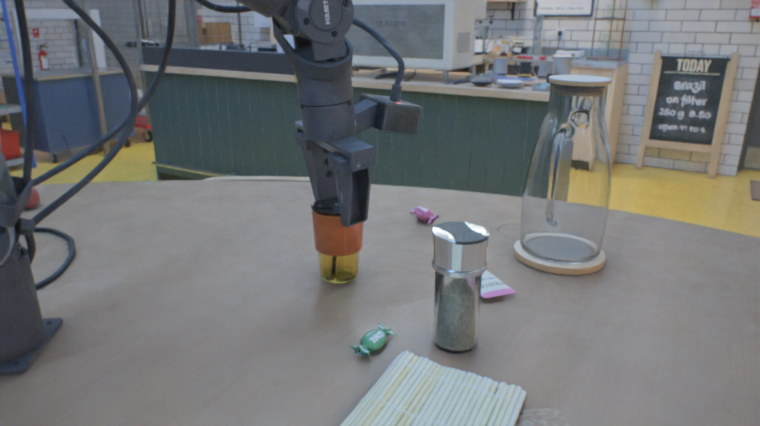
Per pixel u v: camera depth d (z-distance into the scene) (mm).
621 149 5279
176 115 4298
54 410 461
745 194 4407
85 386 491
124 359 528
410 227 854
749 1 4522
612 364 524
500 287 647
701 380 502
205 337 564
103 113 5386
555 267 700
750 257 755
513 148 3083
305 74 578
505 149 3107
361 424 430
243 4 548
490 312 613
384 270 712
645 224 870
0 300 503
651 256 756
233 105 3990
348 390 486
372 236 819
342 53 577
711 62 4708
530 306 626
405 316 604
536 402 472
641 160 5064
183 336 566
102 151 5547
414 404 456
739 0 4551
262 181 1081
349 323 590
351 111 611
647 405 470
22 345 524
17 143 4945
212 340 559
